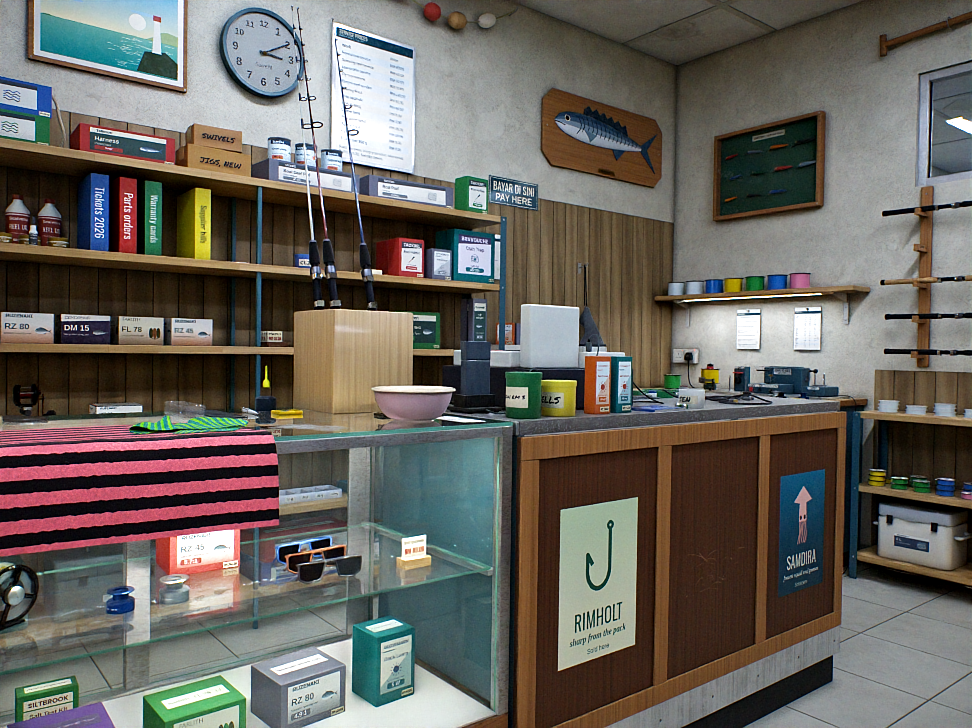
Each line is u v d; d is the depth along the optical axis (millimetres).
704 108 4652
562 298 4237
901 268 3749
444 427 1490
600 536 1756
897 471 3764
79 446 1090
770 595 2215
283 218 3208
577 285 4308
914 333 3702
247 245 3115
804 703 2324
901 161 3750
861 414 3604
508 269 3987
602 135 4332
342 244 3383
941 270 3607
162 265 2667
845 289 3781
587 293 4360
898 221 3761
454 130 3750
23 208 2533
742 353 4446
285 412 1683
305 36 3251
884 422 3804
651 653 1882
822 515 2390
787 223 4224
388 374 1810
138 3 2821
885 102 3810
